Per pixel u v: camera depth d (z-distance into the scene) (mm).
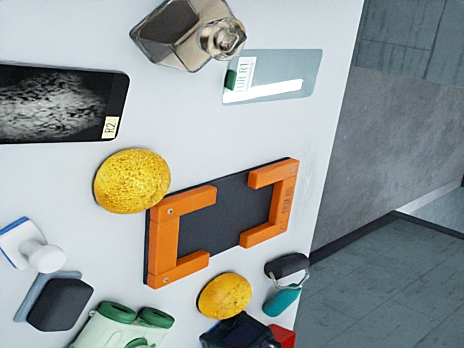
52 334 554
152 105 517
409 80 2743
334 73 705
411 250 2893
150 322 612
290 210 735
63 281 505
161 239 577
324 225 2772
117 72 465
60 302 495
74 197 499
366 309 2391
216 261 701
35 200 472
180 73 524
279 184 698
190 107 553
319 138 746
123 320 563
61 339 566
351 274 2640
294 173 703
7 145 432
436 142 3333
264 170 660
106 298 587
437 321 2347
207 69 546
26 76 409
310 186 785
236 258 730
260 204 704
